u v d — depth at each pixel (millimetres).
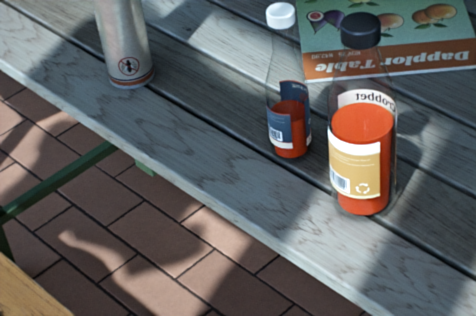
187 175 1061
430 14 1237
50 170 2241
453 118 1099
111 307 1915
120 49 1152
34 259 2033
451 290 907
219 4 1318
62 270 2002
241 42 1240
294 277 1928
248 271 1951
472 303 893
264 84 1175
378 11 1254
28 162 2270
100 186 2183
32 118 2394
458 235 958
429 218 979
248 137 1099
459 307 891
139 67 1174
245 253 1988
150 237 2049
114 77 1185
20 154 2294
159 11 1313
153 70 1203
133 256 2012
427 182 1017
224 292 1916
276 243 980
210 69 1203
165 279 1956
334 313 1851
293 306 1873
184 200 2123
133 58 1163
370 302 908
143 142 1110
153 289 1939
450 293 904
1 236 1916
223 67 1204
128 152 1123
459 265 931
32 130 2358
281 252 982
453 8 1242
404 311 894
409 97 1135
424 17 1234
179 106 1168
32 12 1342
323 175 1041
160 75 1204
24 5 1358
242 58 1214
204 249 2008
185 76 1197
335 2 1279
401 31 1216
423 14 1239
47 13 1337
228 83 1178
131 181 2186
